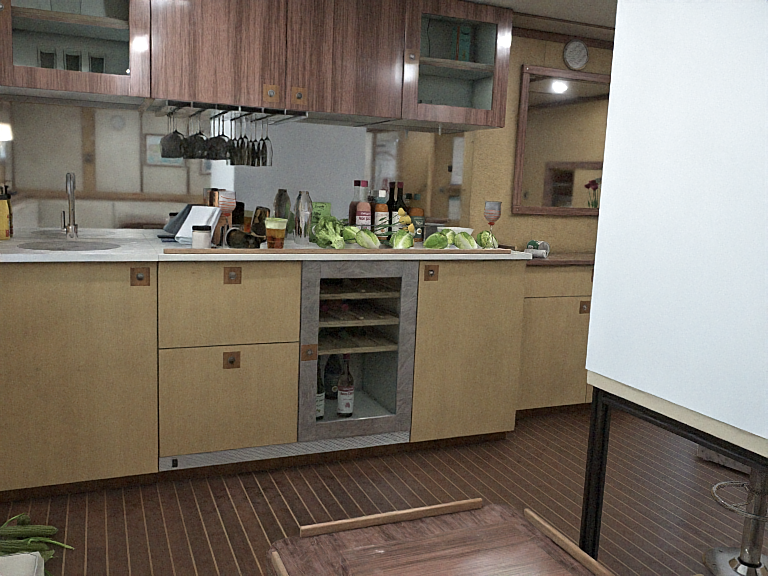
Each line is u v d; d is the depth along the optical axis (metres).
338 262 2.782
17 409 2.403
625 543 2.386
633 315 1.336
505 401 3.207
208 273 2.587
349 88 2.957
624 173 1.350
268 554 1.303
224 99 2.764
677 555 2.321
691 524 2.544
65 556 2.158
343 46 2.920
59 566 2.103
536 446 3.252
